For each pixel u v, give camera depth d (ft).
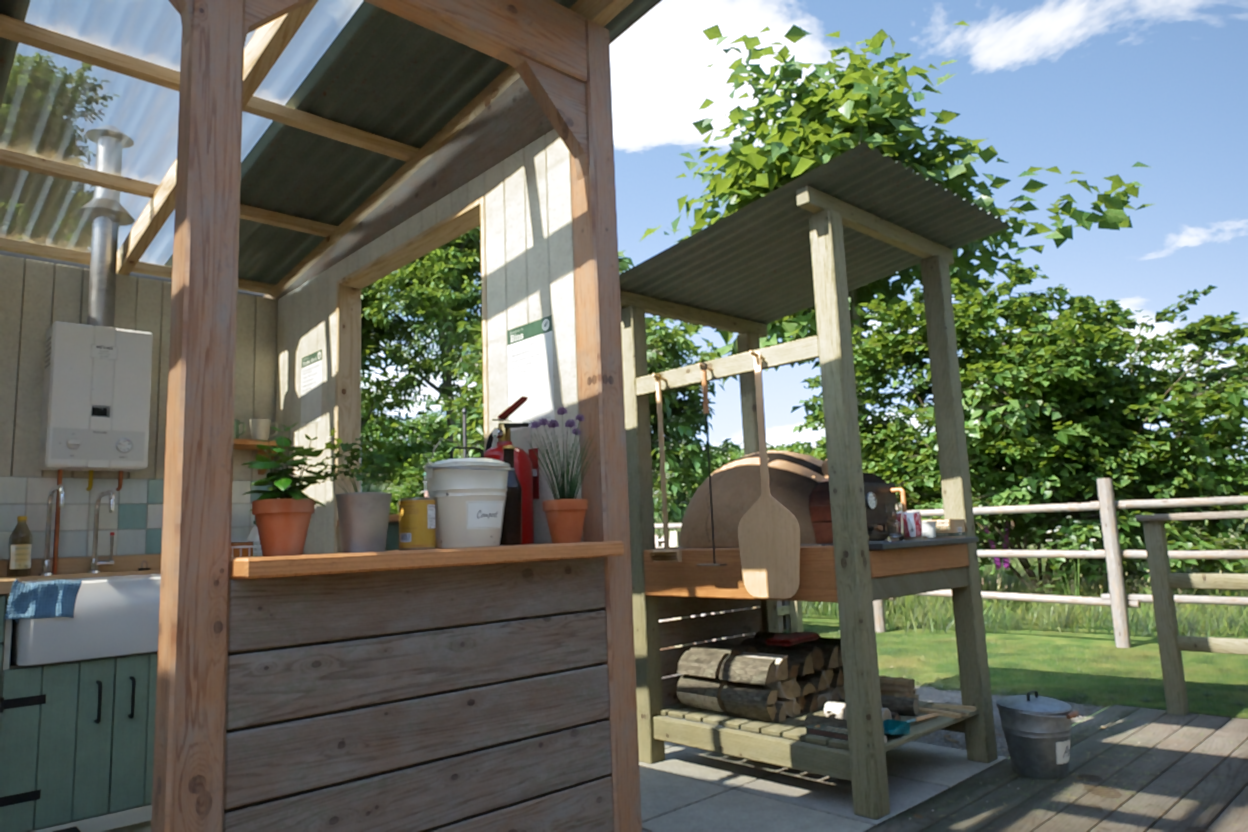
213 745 4.521
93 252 10.530
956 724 11.184
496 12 6.603
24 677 8.241
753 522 10.190
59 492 9.388
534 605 6.117
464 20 6.371
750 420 14.042
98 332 10.248
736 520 10.865
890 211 10.764
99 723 8.616
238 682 4.666
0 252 10.927
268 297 12.918
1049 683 15.839
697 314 13.405
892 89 76.027
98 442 10.091
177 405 4.681
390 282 83.213
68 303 10.564
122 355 10.394
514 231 7.907
